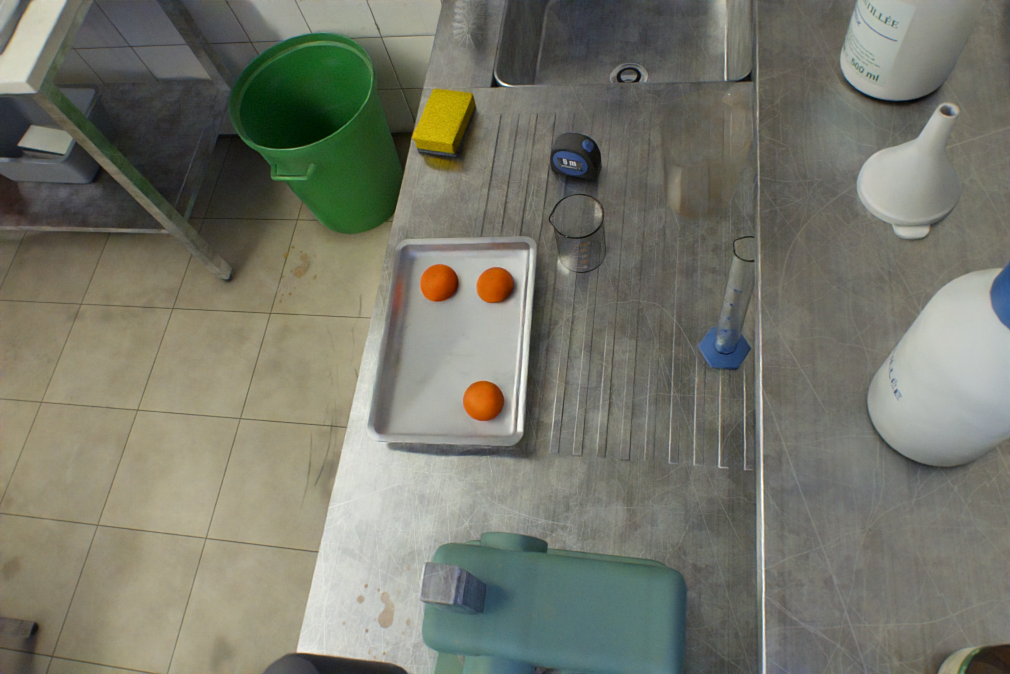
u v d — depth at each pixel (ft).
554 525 3.031
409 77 7.213
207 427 6.866
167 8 6.455
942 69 1.747
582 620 1.545
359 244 7.456
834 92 1.879
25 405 7.322
